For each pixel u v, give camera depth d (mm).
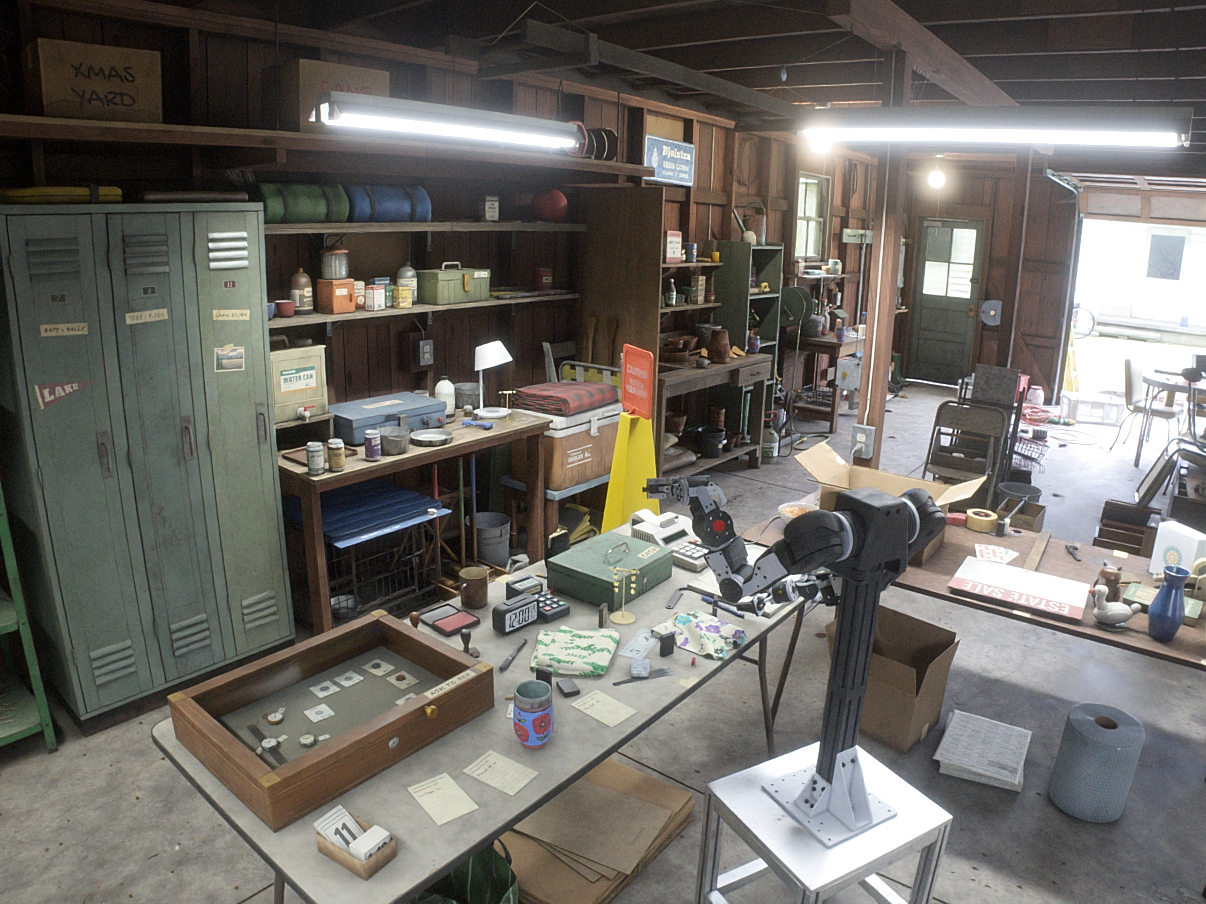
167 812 2286
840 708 1745
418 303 3914
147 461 2640
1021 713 2976
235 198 2781
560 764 1554
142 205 2469
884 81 2917
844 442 6962
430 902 1720
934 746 2789
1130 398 6785
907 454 6643
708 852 1918
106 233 2393
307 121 2806
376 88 3020
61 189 2325
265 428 2960
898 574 1806
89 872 2021
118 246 2431
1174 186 6843
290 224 3061
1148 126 1998
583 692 1813
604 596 2205
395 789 1450
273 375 3224
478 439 3679
